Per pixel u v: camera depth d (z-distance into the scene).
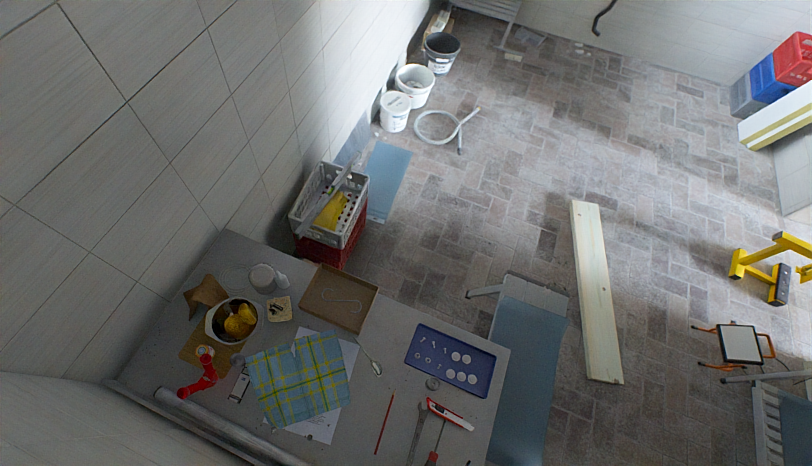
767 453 1.603
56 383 0.809
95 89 0.679
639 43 3.080
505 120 2.758
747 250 2.322
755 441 1.805
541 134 2.708
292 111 1.457
